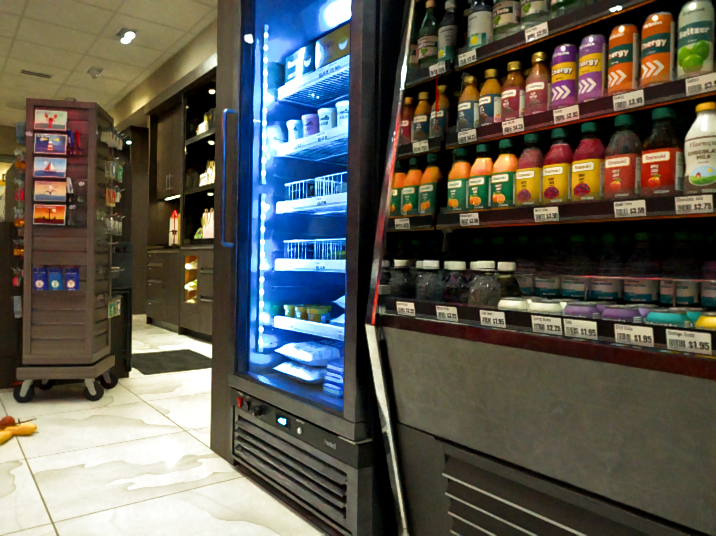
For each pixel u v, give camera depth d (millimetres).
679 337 792
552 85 1225
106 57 5640
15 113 7923
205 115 5392
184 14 4612
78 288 2827
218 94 2169
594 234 1624
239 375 1936
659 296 1116
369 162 1405
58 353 2857
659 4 1089
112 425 2492
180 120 5761
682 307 985
